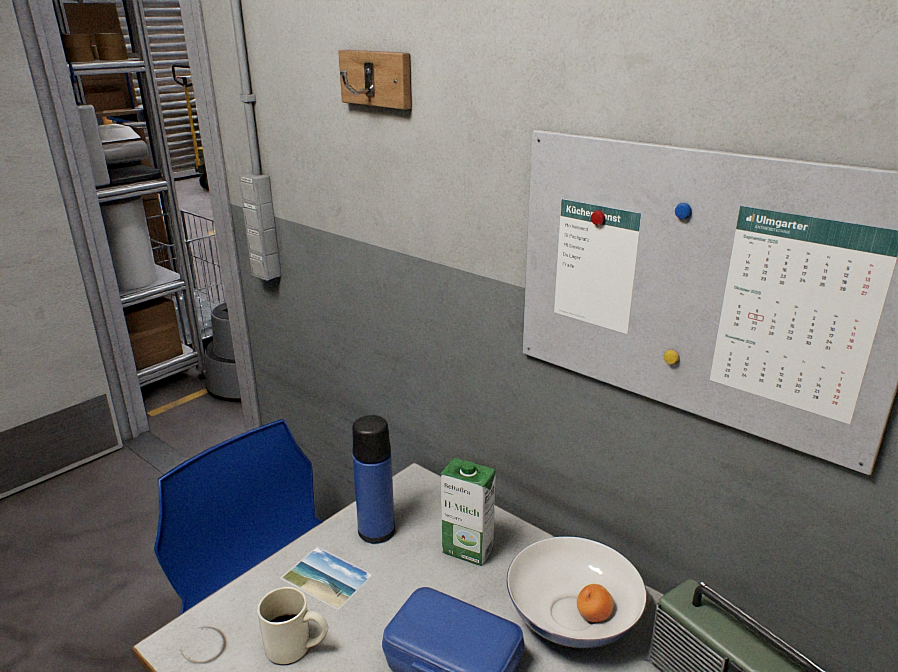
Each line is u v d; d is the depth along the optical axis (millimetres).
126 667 2058
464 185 1342
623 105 1082
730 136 994
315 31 1472
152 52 7159
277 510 1801
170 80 7362
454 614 1175
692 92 1009
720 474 1181
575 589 1298
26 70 2407
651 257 1119
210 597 1313
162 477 1541
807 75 909
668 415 1209
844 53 876
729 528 1204
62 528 2603
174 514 1581
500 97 1224
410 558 1399
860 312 946
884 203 888
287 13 1511
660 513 1289
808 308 988
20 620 2221
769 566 1177
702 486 1211
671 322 1133
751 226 1002
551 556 1330
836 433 1020
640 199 1100
